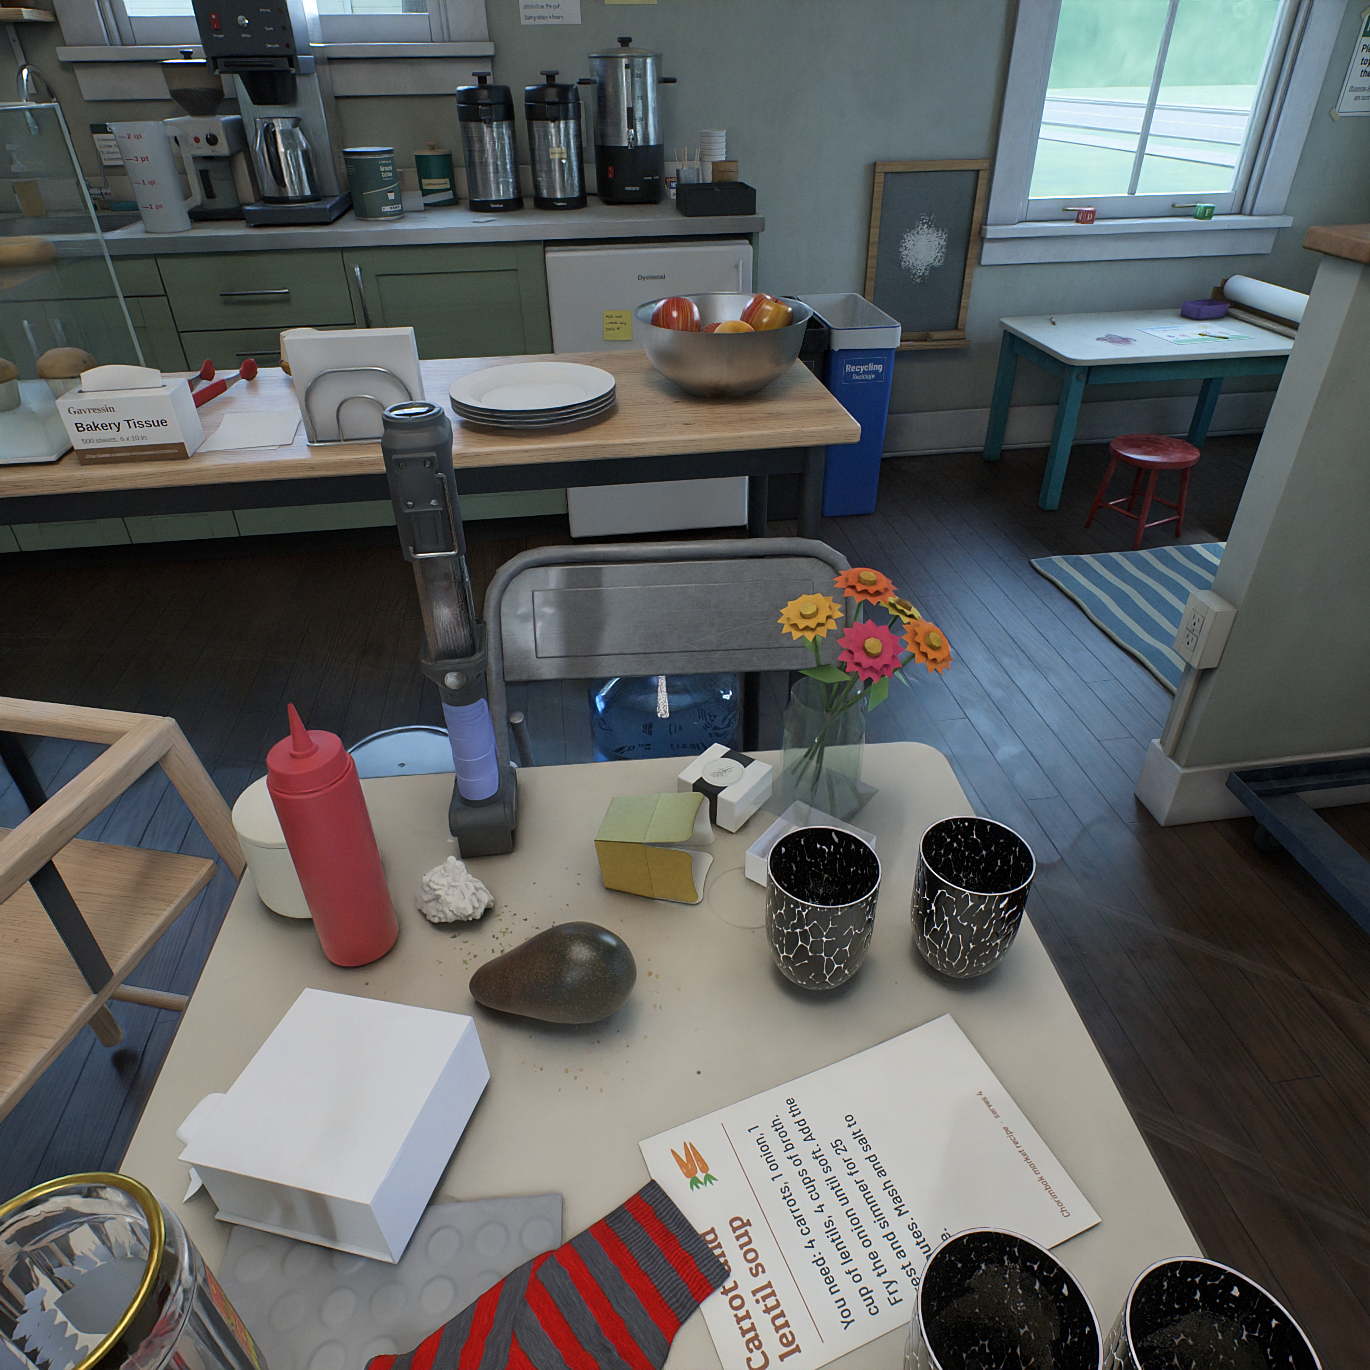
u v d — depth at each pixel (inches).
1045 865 68.23
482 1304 18.45
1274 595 61.15
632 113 98.16
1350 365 52.82
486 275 96.80
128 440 43.63
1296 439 55.33
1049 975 25.21
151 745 34.71
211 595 104.46
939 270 124.89
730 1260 19.30
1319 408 54.03
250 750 80.74
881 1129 21.61
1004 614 98.93
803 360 108.23
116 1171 21.07
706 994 24.82
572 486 48.77
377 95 105.50
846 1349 17.94
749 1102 22.21
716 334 47.21
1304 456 55.66
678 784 30.46
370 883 24.64
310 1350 17.90
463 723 26.82
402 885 28.23
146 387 43.73
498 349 101.00
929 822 30.30
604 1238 19.58
